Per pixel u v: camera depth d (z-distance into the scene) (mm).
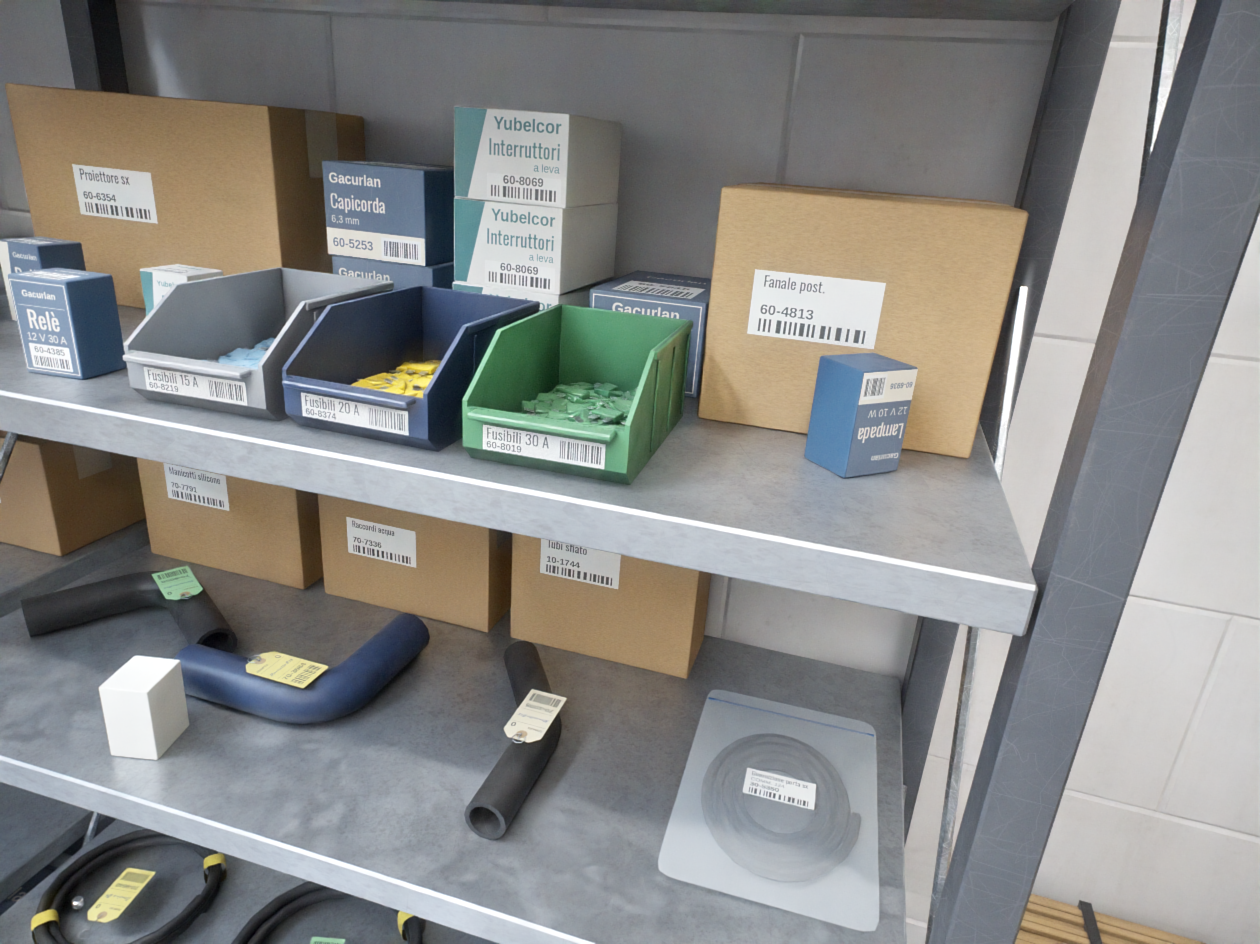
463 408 495
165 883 1024
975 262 543
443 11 843
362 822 674
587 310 623
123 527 1114
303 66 905
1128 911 959
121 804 688
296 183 779
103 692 699
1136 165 718
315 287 684
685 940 595
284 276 688
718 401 623
